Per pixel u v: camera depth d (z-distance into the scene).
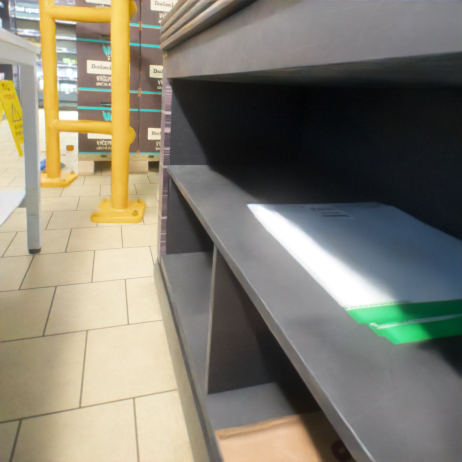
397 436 0.248
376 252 0.511
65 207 1.733
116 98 1.535
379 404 0.273
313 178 0.973
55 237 1.401
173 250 1.095
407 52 0.191
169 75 0.933
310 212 0.652
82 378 0.752
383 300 0.380
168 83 0.990
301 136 1.134
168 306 0.892
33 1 6.595
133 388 0.733
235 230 0.584
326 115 1.006
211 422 0.560
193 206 0.710
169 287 0.933
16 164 2.532
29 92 1.157
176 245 1.094
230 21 0.465
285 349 0.342
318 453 0.485
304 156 1.116
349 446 0.253
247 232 0.579
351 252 0.485
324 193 0.832
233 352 0.604
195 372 0.654
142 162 2.426
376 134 0.821
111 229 1.502
